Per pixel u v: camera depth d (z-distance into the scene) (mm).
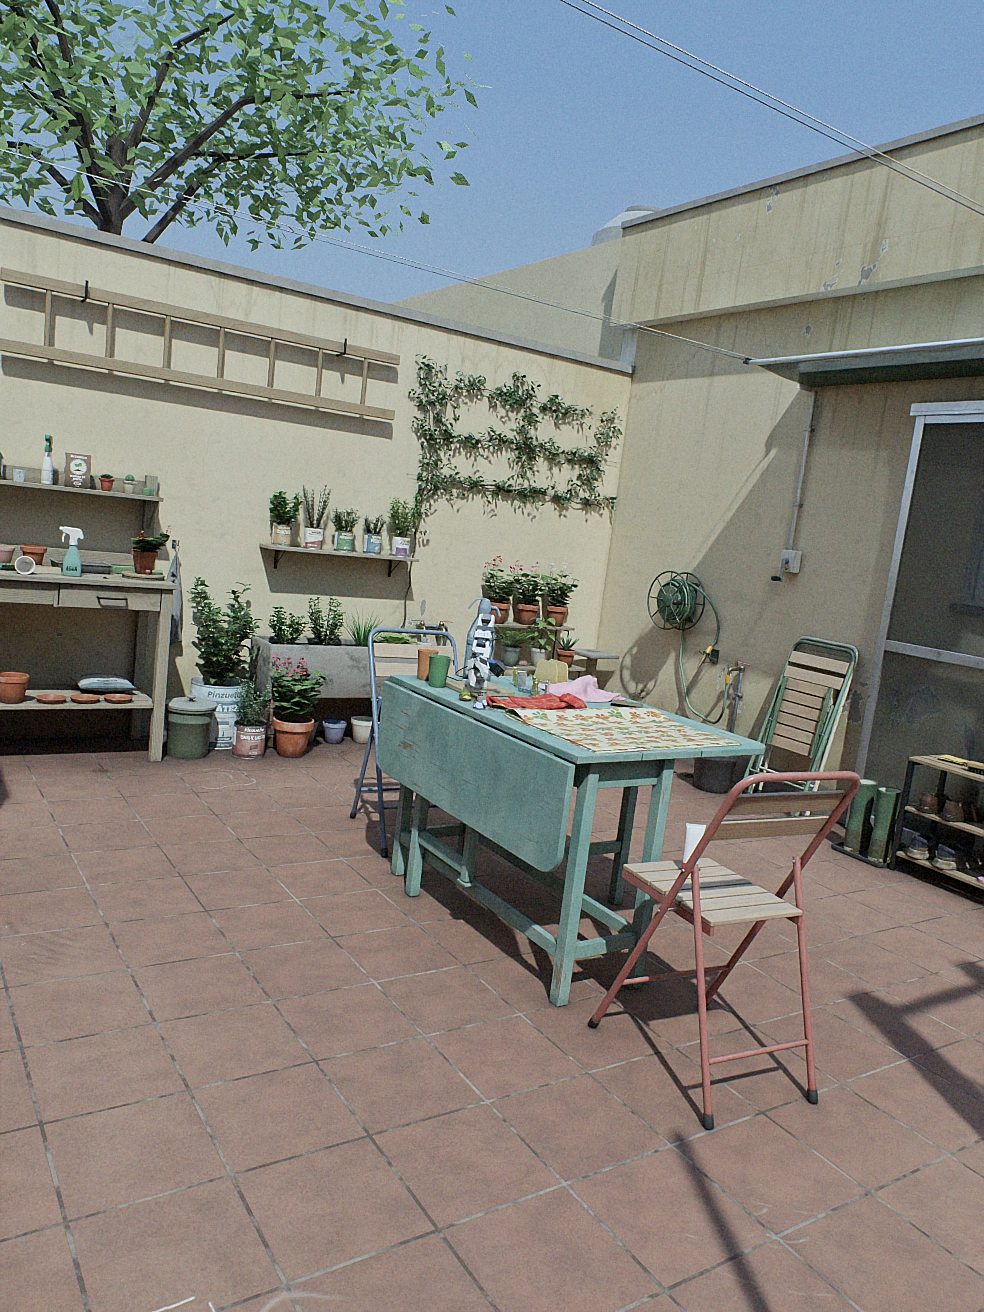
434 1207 1844
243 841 3656
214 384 4805
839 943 3357
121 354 4614
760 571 5388
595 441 6262
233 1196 1810
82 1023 2320
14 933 2725
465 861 3022
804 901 3730
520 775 2678
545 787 2579
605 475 6304
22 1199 1741
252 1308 1566
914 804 4245
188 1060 2222
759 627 5385
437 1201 1861
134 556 4487
